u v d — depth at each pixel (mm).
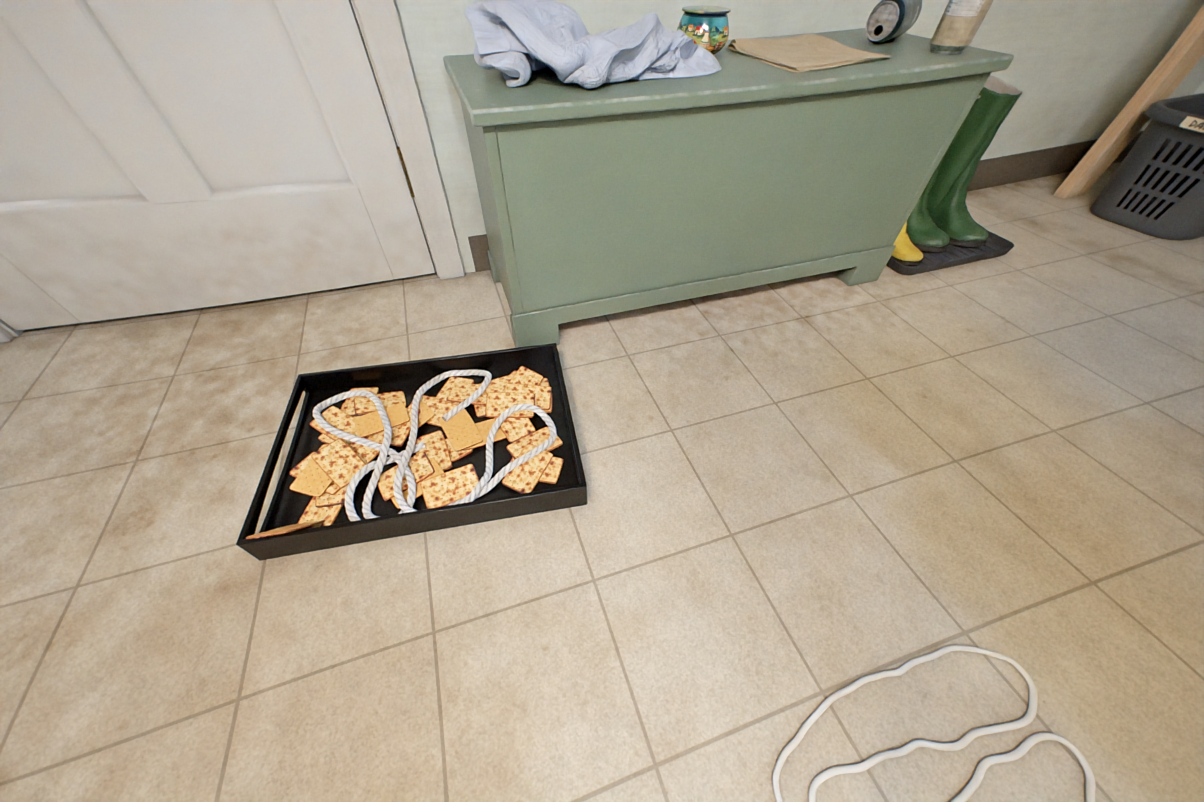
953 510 731
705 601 629
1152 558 685
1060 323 1069
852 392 910
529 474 743
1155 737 540
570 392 900
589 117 688
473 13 691
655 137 741
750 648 589
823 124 822
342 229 1023
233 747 518
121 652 582
